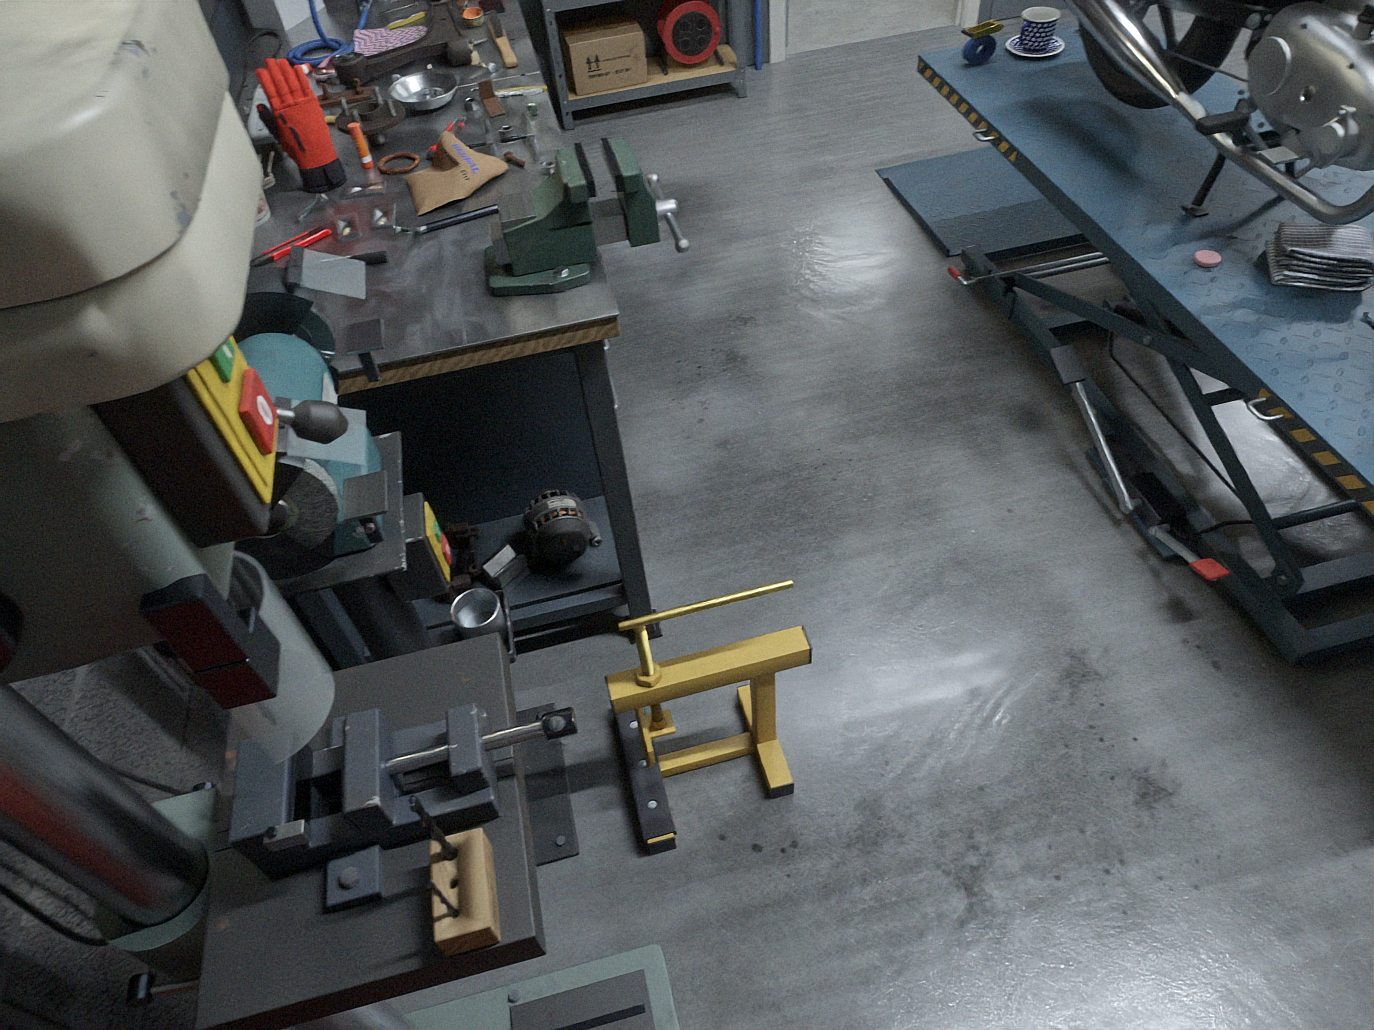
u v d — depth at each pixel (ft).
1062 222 10.060
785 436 8.170
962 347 8.803
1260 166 5.929
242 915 2.298
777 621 6.851
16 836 2.001
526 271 4.783
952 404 8.282
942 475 7.711
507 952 2.241
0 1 1.141
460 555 6.832
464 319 4.689
